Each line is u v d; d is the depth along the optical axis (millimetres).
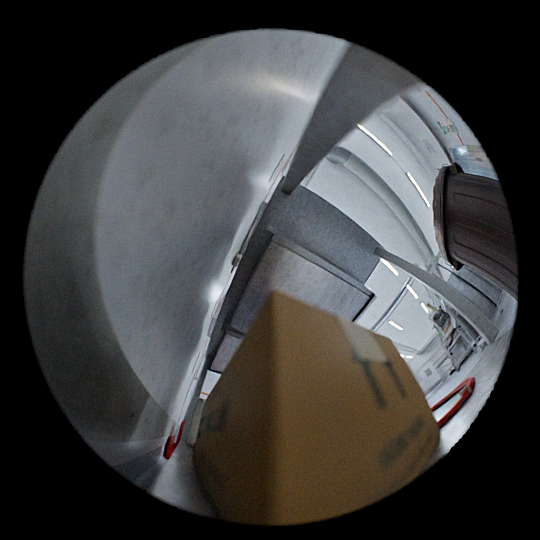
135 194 64
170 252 165
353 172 2305
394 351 110
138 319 128
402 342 5230
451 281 748
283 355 56
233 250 789
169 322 245
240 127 131
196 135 81
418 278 316
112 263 68
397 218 2859
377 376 64
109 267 65
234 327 603
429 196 2335
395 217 2855
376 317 4286
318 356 64
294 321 82
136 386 115
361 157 2283
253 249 586
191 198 150
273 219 536
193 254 253
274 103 135
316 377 51
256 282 512
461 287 557
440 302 1027
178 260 199
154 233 114
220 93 51
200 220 213
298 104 218
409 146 1695
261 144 249
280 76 65
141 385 132
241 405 55
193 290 351
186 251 216
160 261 148
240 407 55
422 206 2555
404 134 1419
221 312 721
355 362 70
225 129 109
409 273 361
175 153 76
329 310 564
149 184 73
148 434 117
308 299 541
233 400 70
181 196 128
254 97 88
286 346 61
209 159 131
